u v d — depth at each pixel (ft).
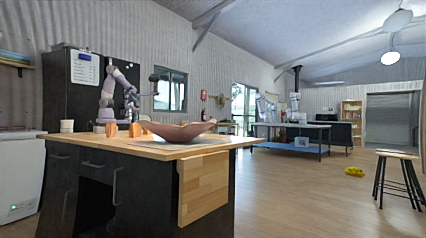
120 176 3.305
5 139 7.547
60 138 4.093
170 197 2.685
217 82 19.419
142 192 2.999
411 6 20.811
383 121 36.072
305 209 8.624
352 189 11.436
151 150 2.787
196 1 14.384
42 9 9.715
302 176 13.463
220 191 3.261
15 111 9.103
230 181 3.742
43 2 9.751
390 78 35.894
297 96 19.640
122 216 3.253
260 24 18.516
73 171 4.156
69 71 8.286
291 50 25.248
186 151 2.769
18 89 9.124
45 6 9.791
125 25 12.342
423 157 13.470
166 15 14.619
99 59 9.093
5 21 9.086
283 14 17.644
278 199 9.538
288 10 17.196
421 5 20.770
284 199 9.566
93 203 4.247
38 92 9.512
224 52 20.196
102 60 9.187
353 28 22.589
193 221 3.009
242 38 20.382
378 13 20.855
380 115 36.266
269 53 24.968
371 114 36.853
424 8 21.262
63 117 8.498
